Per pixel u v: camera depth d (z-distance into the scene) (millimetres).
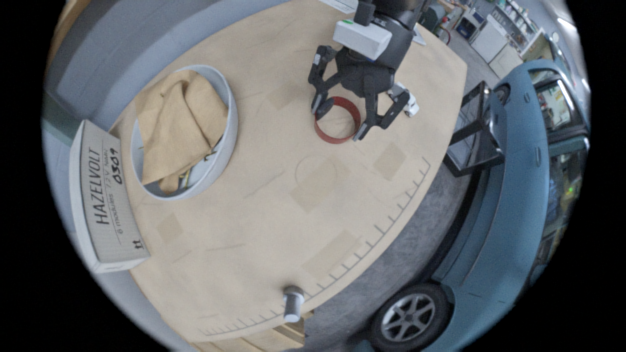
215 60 317
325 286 140
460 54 2062
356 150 243
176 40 309
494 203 491
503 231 265
